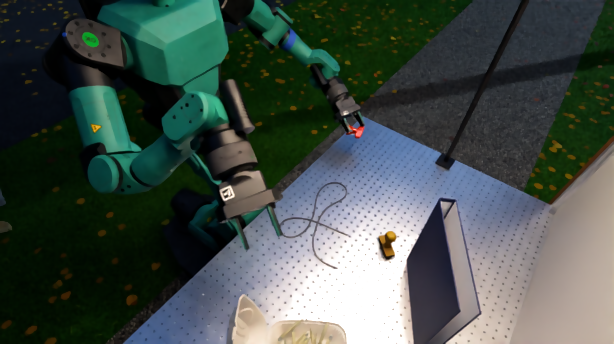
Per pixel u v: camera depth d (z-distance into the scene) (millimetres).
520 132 2583
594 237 801
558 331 709
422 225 1159
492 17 3866
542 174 2308
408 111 2712
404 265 1060
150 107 1083
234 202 589
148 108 1098
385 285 1023
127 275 1761
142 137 2433
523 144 2497
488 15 3897
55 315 1623
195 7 824
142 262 1810
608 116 2742
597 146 2506
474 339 924
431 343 889
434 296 794
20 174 2173
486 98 2855
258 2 1063
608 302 603
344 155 1366
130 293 1701
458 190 1264
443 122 2635
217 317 942
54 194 2084
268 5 1149
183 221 1675
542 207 1224
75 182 2150
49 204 2036
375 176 1298
